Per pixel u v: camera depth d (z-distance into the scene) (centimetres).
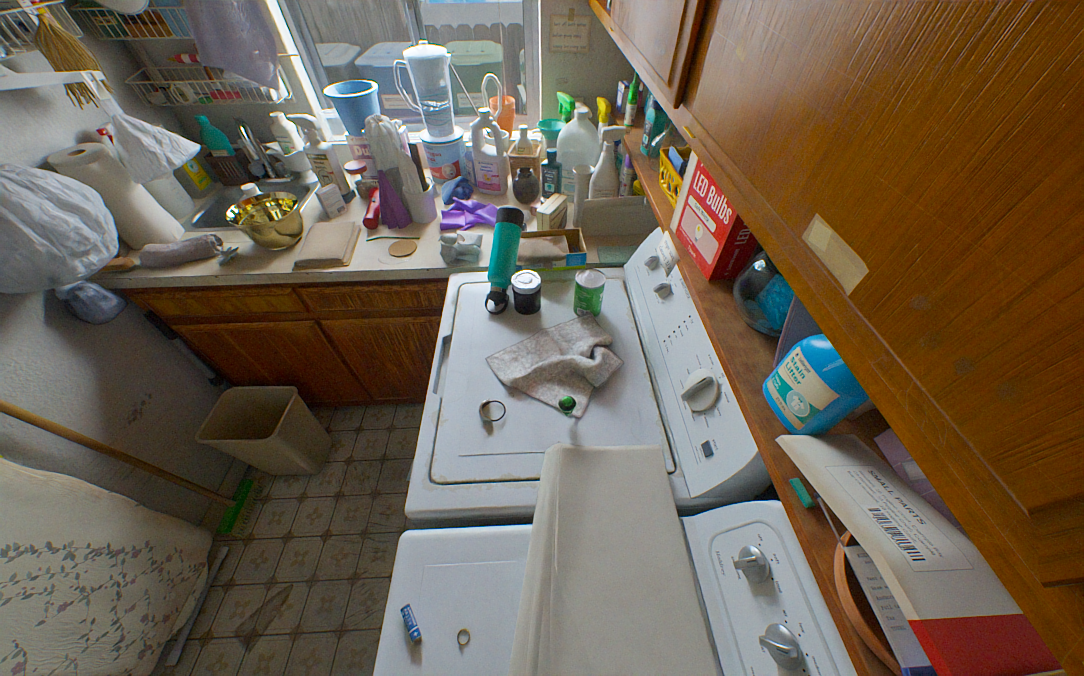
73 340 105.2
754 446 58.4
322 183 131.7
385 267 111.9
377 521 150.0
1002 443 15.1
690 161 73.4
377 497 156.2
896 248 19.1
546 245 103.4
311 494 157.1
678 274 86.1
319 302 120.9
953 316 16.6
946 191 16.7
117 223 110.3
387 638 54.9
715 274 71.8
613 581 58.0
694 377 72.1
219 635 126.7
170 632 117.2
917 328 18.2
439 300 122.6
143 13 109.2
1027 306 14.1
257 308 121.7
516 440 75.0
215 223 137.8
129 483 118.1
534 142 148.8
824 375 44.1
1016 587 16.3
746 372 58.6
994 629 31.6
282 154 133.0
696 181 72.3
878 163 19.9
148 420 124.6
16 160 94.8
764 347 61.9
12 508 85.9
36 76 88.1
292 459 146.7
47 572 90.6
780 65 27.3
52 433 99.9
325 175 129.0
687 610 55.7
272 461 148.1
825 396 44.6
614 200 114.2
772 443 50.8
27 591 87.2
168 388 131.7
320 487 159.0
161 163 104.9
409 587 59.0
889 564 34.8
